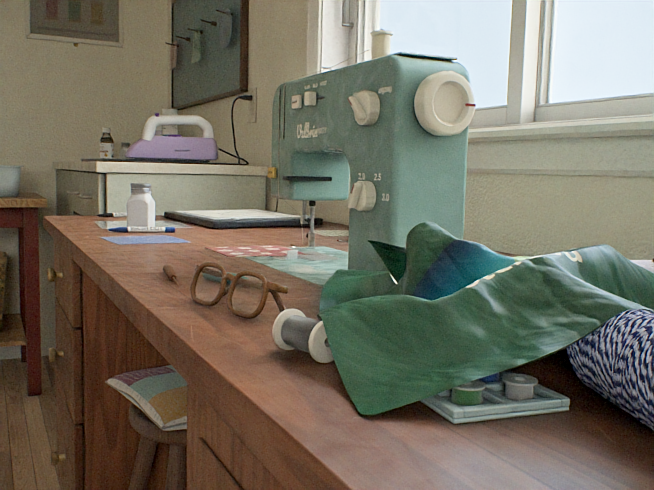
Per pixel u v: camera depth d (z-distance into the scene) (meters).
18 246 3.105
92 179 2.083
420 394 0.377
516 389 0.392
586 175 1.046
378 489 0.287
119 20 3.234
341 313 0.474
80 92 3.210
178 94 3.103
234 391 0.419
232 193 2.135
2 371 2.992
